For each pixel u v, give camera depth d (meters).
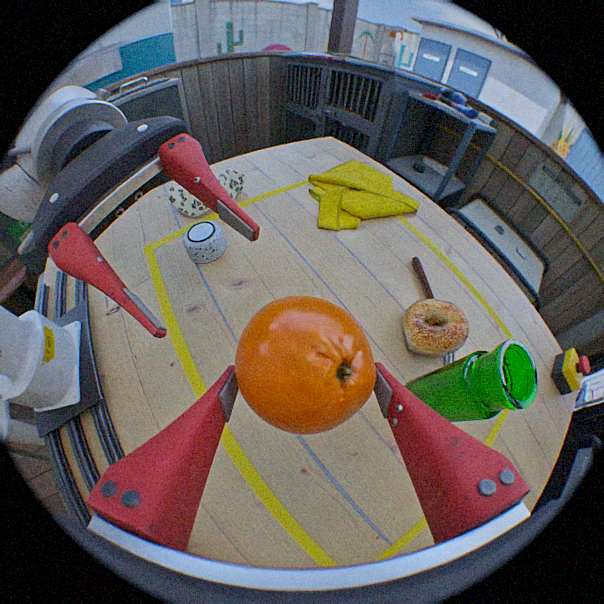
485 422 0.235
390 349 0.288
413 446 0.051
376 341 0.293
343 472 0.209
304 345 0.067
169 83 0.504
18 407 0.435
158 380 0.244
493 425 0.232
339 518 0.179
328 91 0.859
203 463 0.051
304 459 0.216
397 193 0.476
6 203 0.055
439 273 0.363
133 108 0.497
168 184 0.453
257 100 1.123
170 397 0.236
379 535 0.165
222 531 0.160
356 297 0.325
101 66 0.908
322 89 0.873
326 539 0.164
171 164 0.090
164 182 0.851
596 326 0.485
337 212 0.408
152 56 1.240
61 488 0.127
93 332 0.261
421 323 0.268
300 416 0.067
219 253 0.339
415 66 3.106
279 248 0.361
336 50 0.997
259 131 1.341
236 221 0.094
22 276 0.560
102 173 0.071
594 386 1.227
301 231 0.384
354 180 0.452
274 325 0.073
